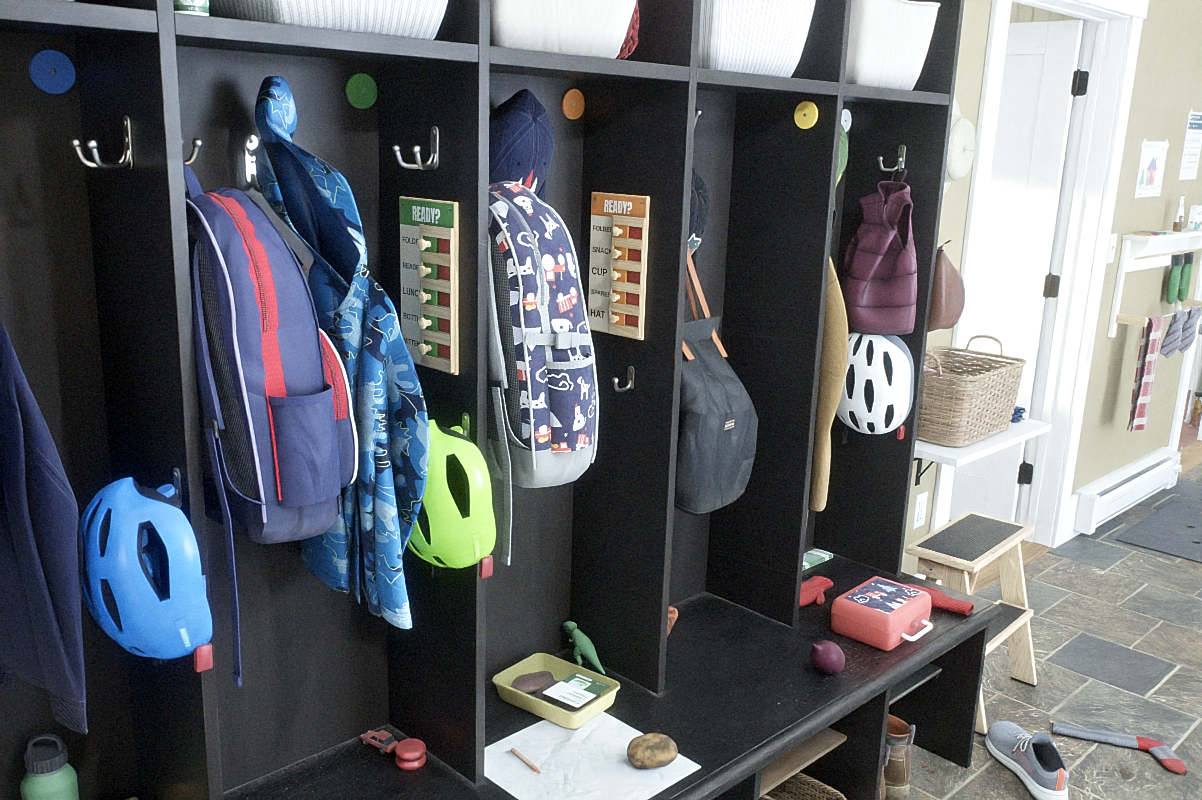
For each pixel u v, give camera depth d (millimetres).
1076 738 2926
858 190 2728
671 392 2021
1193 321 4614
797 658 2350
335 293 1551
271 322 1346
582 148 2089
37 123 1403
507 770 1899
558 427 1699
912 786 2683
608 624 2252
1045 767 2725
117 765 1664
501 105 1855
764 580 2538
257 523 1395
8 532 1298
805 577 2790
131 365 1446
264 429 1355
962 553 2921
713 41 1949
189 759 1516
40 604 1293
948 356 3191
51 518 1259
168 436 1392
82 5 1171
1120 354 4452
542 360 1671
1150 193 4321
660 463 2071
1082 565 4150
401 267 1761
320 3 1402
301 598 1841
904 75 2425
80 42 1402
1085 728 2981
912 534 3441
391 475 1536
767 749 1999
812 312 2326
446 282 1667
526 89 1848
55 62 1399
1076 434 4233
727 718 2097
